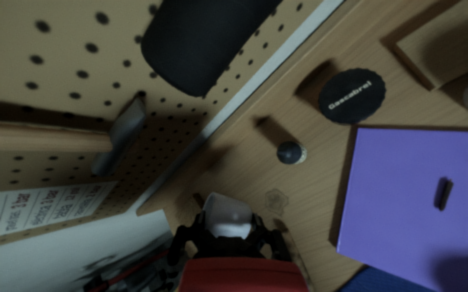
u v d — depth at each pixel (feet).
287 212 1.171
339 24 0.759
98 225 1.598
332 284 1.023
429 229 0.774
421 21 0.814
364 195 0.907
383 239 0.861
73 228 1.377
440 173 0.758
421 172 0.791
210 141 1.171
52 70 0.414
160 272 5.194
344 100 0.818
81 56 0.419
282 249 0.649
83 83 0.472
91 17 0.371
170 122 0.791
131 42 0.447
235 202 0.918
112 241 2.395
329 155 1.029
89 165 0.765
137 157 0.896
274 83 0.917
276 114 1.212
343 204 0.991
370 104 0.764
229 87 0.788
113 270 6.147
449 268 0.740
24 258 1.398
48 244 1.399
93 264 3.171
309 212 1.093
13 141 0.382
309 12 0.652
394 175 0.842
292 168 1.151
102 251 2.619
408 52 0.797
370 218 0.891
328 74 1.031
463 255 0.719
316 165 1.069
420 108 0.817
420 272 0.788
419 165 0.795
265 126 1.258
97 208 1.169
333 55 0.958
